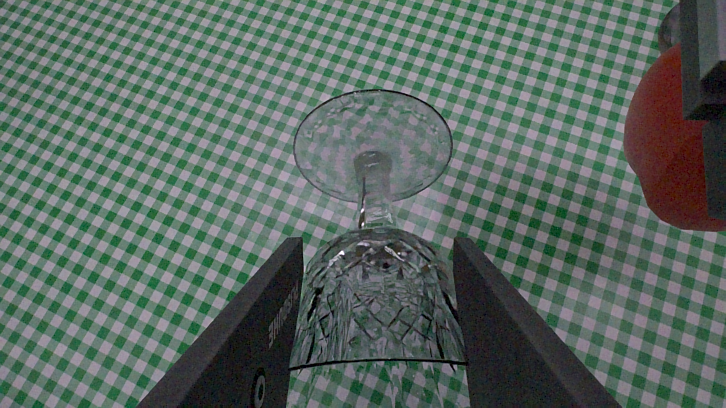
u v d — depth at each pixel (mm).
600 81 267
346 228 250
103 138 280
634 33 276
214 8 307
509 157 256
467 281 93
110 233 259
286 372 92
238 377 60
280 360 86
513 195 249
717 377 213
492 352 73
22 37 312
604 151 253
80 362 237
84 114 287
